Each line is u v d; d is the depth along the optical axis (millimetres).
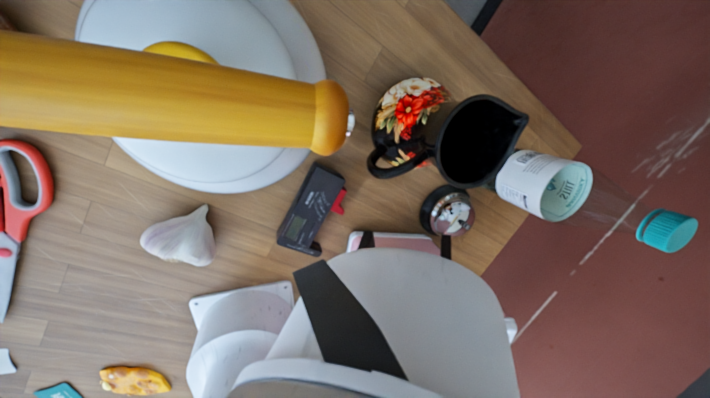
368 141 336
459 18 308
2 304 290
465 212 368
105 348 350
